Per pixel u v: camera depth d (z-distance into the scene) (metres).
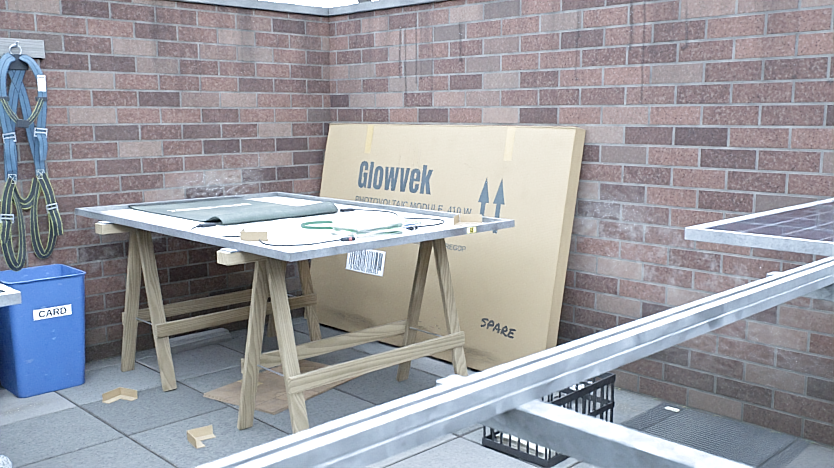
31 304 3.540
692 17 3.258
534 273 3.704
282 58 4.689
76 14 3.869
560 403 2.869
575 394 2.935
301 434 0.809
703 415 3.359
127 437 3.160
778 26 3.026
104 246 4.080
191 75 4.308
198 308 4.133
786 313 3.116
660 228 3.456
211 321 3.827
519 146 3.826
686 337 1.282
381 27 4.564
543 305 3.655
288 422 3.289
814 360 3.061
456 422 0.919
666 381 3.515
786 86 3.028
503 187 3.873
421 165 4.278
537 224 3.716
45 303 3.581
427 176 4.239
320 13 4.817
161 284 4.316
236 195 4.419
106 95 4.007
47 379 3.637
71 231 3.959
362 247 2.830
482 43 4.050
